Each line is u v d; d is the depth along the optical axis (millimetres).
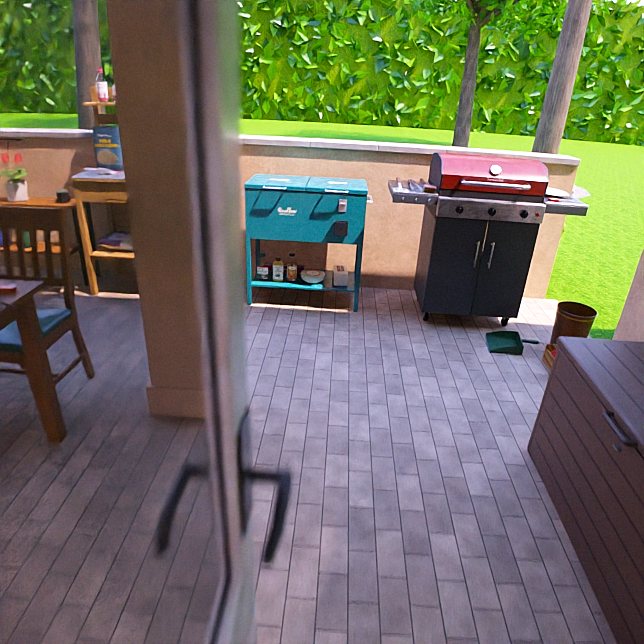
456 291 3201
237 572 531
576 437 1762
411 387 2646
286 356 2883
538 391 2662
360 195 3112
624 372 1708
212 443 447
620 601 1400
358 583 1577
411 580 1594
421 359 2924
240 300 431
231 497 478
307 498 1902
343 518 1820
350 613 1481
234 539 506
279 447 2163
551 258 3731
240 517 500
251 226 3241
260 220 3219
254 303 3541
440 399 2555
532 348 3114
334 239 3253
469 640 1414
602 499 1556
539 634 1433
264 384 2607
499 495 1955
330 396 2536
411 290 3909
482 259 3092
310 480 1990
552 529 1804
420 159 3454
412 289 3909
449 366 2864
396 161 3470
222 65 313
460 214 2950
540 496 1956
